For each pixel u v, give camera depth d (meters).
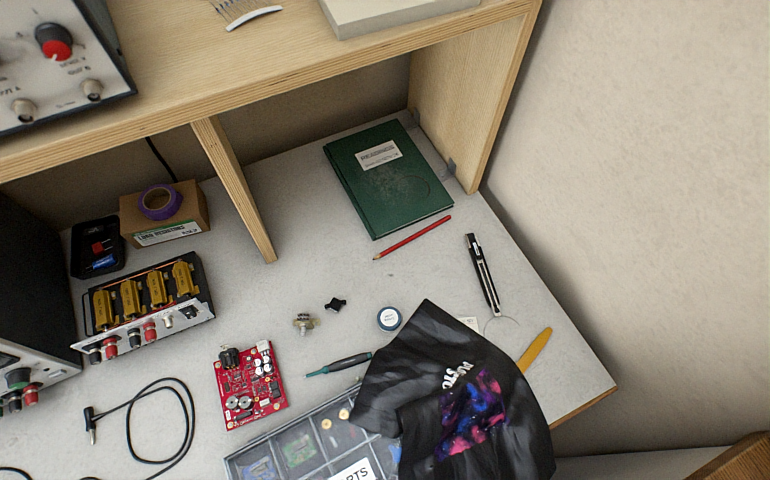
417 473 0.488
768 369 0.396
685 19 0.345
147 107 0.339
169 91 0.348
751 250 0.368
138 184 0.732
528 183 0.635
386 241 0.689
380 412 0.517
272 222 0.705
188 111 0.351
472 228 0.702
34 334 0.514
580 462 0.734
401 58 0.770
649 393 0.566
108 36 0.321
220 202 0.723
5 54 0.271
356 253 0.678
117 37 0.380
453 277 0.660
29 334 0.505
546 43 0.494
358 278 0.657
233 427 0.544
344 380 0.584
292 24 0.391
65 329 0.581
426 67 0.690
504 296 0.645
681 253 0.435
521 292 0.648
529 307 0.637
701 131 0.368
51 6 0.262
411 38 0.394
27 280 0.546
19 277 0.533
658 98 0.393
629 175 0.457
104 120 0.332
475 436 0.535
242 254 0.676
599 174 0.497
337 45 0.377
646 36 0.380
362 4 0.380
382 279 0.657
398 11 0.378
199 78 0.356
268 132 0.770
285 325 0.621
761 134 0.327
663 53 0.372
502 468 0.528
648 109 0.406
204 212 0.688
